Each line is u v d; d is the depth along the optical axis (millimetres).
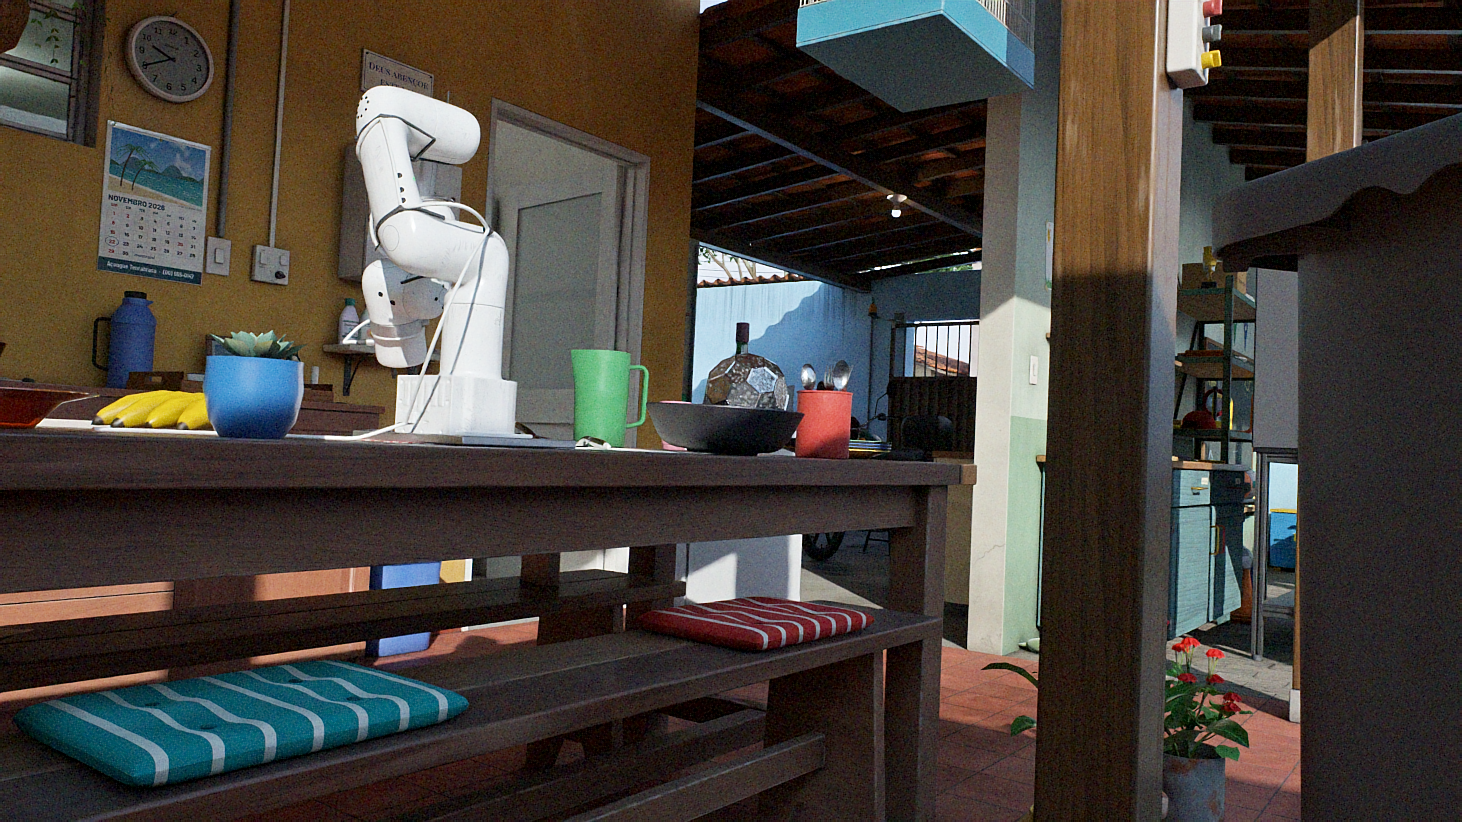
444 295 1512
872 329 10807
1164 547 1461
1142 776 1387
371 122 1336
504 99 4205
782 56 5586
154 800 886
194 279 3219
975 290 10148
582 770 1912
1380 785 334
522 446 1341
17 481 811
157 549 953
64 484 837
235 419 1072
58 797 882
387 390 3784
